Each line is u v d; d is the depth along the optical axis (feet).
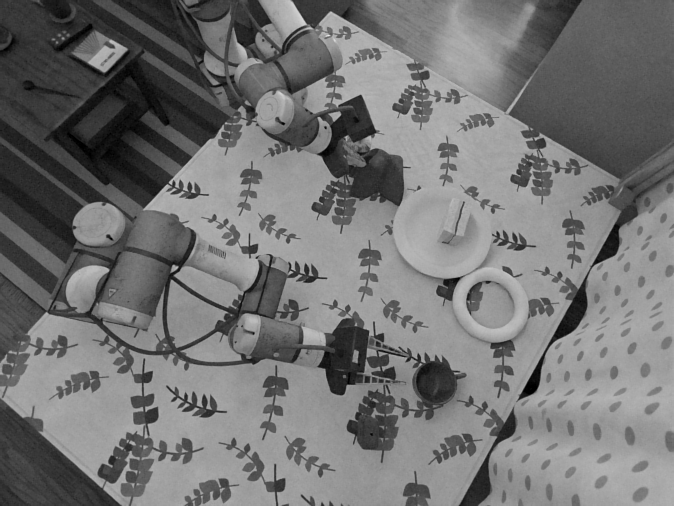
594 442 2.105
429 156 3.625
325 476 2.867
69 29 5.408
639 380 2.094
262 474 2.861
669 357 1.950
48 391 2.985
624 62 4.628
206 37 2.730
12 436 5.427
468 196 3.406
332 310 3.207
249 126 3.670
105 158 6.626
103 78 5.273
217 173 3.527
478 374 3.092
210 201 3.450
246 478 2.851
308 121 2.286
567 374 2.753
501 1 7.814
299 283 3.263
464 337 3.171
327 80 3.834
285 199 3.472
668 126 4.892
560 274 3.337
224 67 2.656
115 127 6.184
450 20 7.650
